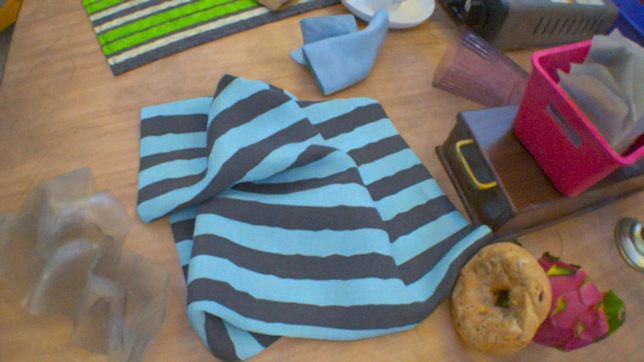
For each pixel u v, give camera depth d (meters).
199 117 0.432
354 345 0.336
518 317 0.296
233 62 0.494
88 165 0.392
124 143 0.412
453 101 0.508
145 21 0.513
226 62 0.492
